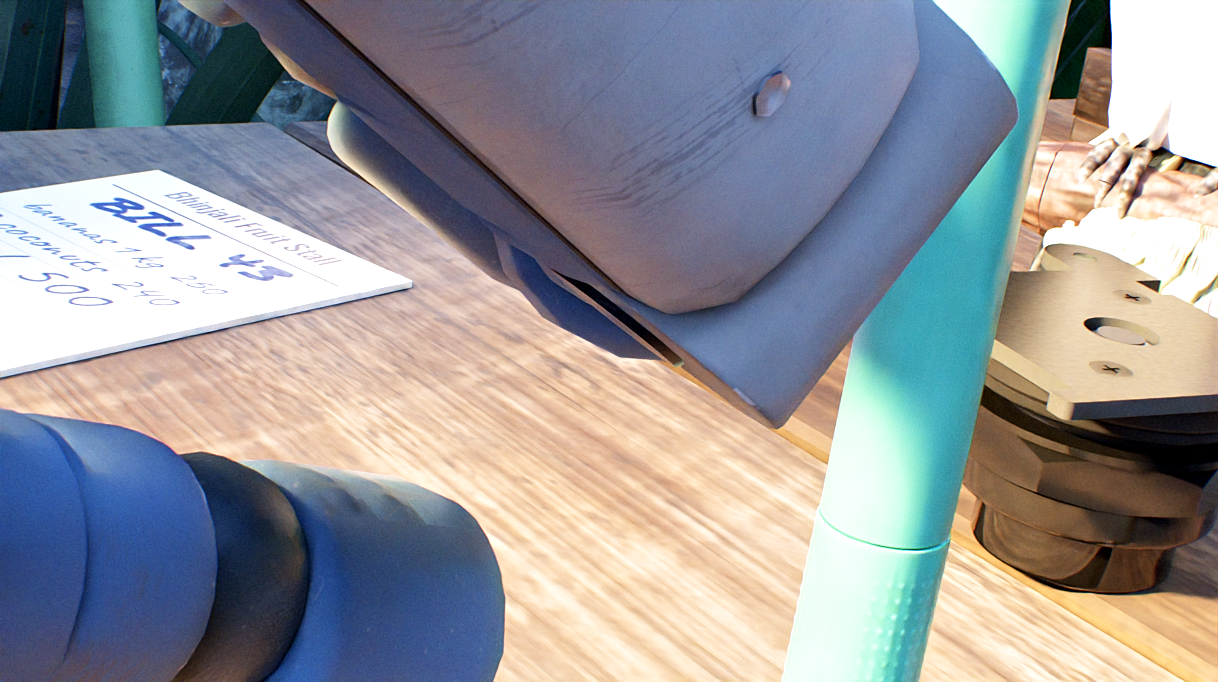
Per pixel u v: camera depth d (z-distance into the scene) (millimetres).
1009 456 303
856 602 232
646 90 88
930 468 227
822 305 109
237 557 159
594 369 363
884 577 230
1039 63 213
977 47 108
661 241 96
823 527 233
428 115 87
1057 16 213
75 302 352
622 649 272
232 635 159
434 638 173
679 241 97
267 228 402
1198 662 294
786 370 109
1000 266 221
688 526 310
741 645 278
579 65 84
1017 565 311
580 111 87
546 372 359
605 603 283
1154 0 371
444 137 89
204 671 160
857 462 228
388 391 340
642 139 90
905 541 229
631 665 269
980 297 221
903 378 223
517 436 331
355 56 83
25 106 1687
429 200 171
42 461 146
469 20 79
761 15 91
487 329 374
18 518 141
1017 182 218
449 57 81
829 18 95
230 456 308
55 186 407
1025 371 293
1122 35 385
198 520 155
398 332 366
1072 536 301
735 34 90
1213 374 299
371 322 368
